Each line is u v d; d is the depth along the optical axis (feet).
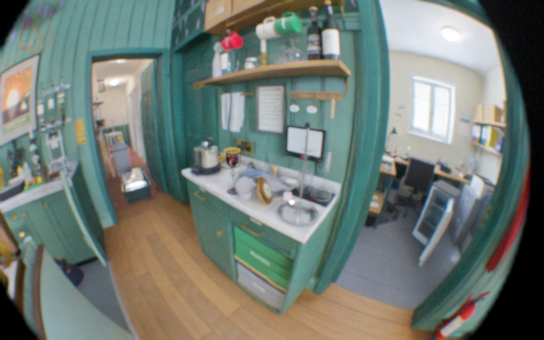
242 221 2.655
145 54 5.185
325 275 3.121
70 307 0.575
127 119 18.273
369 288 3.168
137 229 5.524
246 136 3.903
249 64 2.767
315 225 1.966
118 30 3.767
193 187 3.641
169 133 6.841
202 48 4.754
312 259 2.762
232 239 3.224
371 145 2.083
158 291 3.268
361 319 2.361
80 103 3.691
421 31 2.894
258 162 3.726
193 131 6.268
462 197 3.417
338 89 2.268
